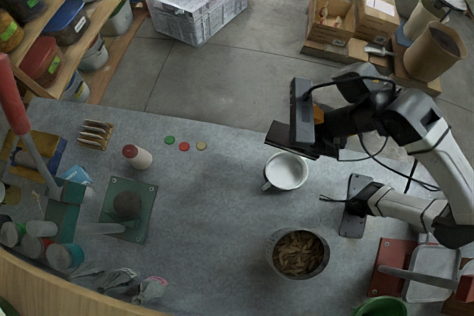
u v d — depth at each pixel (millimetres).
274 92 1777
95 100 1632
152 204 734
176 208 744
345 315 670
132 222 682
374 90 364
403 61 1769
